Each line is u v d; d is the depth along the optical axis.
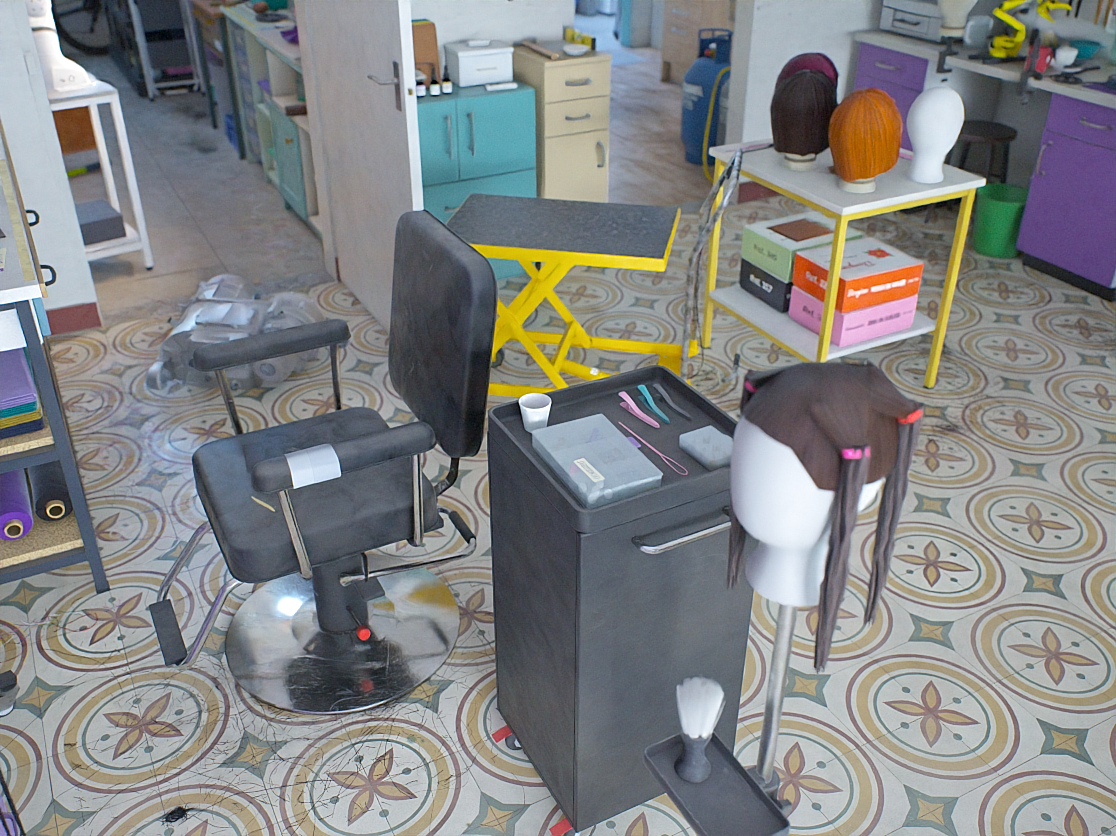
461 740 2.332
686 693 1.397
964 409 3.576
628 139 6.331
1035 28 4.791
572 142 4.312
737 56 5.061
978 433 3.443
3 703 2.364
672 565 1.786
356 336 4.052
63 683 2.480
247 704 2.423
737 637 1.968
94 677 2.497
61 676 2.500
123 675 2.501
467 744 2.322
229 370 3.648
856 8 5.140
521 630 2.014
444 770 2.260
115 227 4.491
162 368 3.574
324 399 3.636
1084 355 3.917
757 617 2.678
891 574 2.824
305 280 4.514
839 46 5.197
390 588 2.731
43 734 2.346
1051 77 4.280
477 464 3.284
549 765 2.058
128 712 2.400
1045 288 4.444
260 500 2.252
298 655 2.518
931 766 2.270
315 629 2.568
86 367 3.835
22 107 3.652
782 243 3.593
